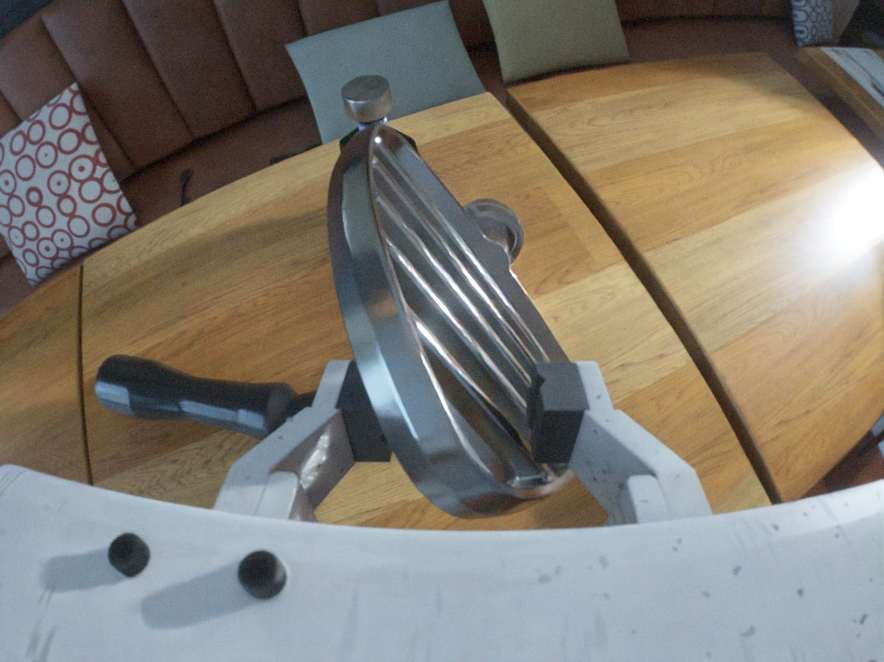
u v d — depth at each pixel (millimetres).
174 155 961
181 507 56
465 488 75
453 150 521
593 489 85
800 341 395
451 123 544
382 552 51
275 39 816
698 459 355
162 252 485
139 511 54
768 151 516
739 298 420
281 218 491
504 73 967
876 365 374
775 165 504
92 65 651
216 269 467
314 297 444
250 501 65
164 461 378
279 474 69
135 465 377
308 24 827
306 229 482
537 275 442
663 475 66
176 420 395
